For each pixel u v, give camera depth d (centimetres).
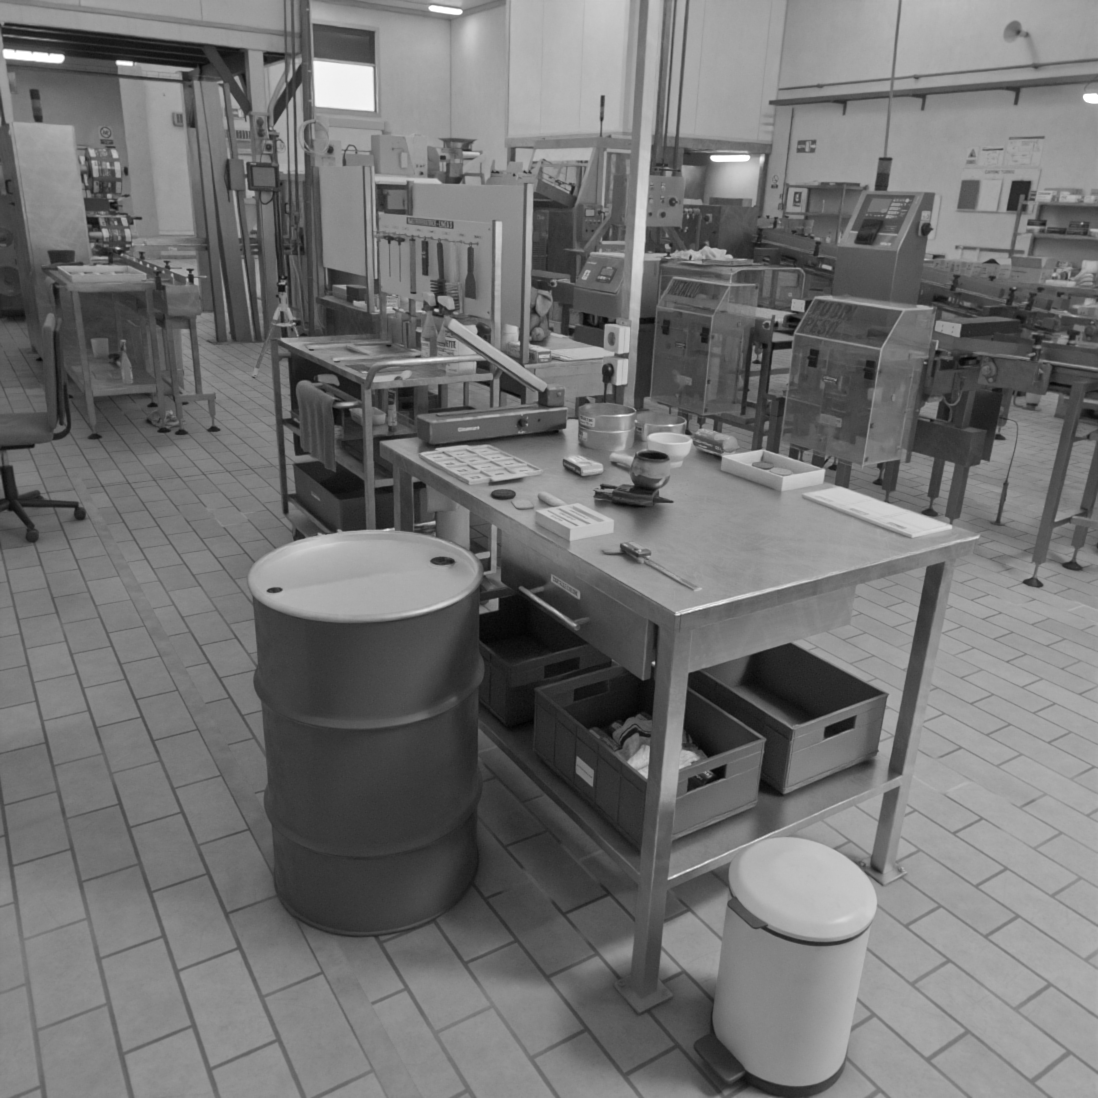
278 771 189.8
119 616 334.2
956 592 382.4
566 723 196.0
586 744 190.4
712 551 175.2
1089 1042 176.8
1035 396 736.9
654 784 165.9
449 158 1166.5
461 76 2009.9
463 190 349.6
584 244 1114.9
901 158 1150.7
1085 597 382.2
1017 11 1005.1
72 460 515.8
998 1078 168.8
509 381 352.9
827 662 221.9
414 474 227.1
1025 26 1000.6
